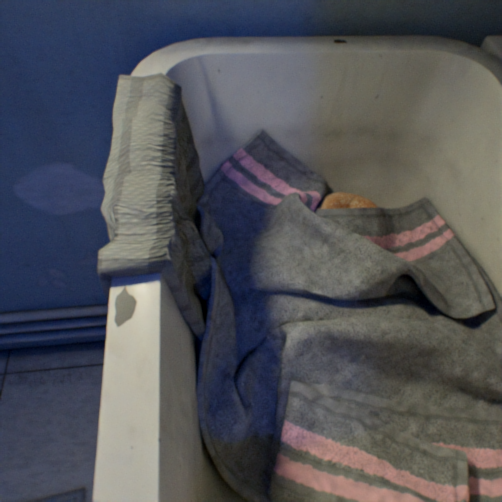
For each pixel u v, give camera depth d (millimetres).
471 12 495
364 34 501
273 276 426
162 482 217
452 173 502
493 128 439
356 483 340
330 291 420
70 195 655
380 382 408
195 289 405
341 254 434
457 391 412
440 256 493
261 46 446
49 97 517
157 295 272
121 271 273
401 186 565
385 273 407
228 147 519
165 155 337
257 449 375
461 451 370
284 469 344
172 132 358
